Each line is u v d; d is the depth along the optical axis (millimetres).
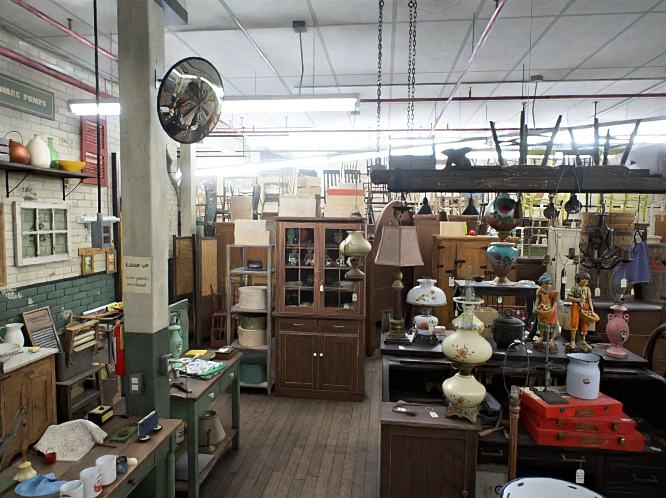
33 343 3852
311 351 4475
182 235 6791
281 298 4467
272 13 3272
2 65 3623
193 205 6812
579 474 2165
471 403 1991
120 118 2350
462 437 2003
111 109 3590
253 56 4159
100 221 1695
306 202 4431
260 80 4893
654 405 2378
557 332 3144
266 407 4294
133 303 2414
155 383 2445
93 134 4765
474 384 2026
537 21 3350
